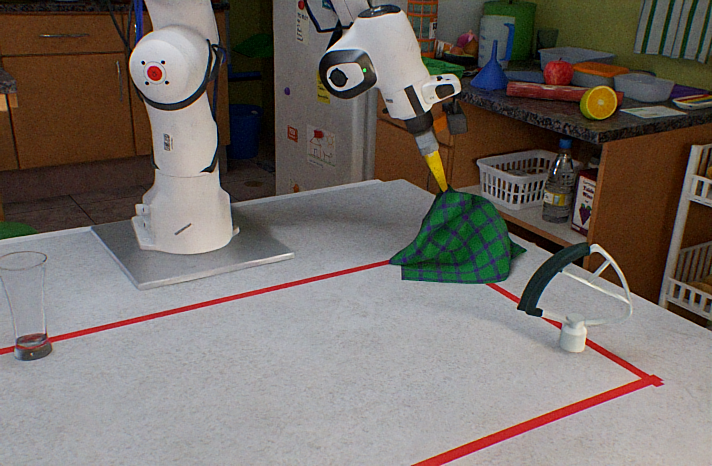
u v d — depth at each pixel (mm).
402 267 1440
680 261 2156
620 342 1223
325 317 1257
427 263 1458
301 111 3009
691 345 1226
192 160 1381
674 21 2316
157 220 1422
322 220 1642
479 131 2448
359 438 978
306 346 1173
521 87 2164
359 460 941
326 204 1731
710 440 1012
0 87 1914
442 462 943
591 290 1385
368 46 1321
